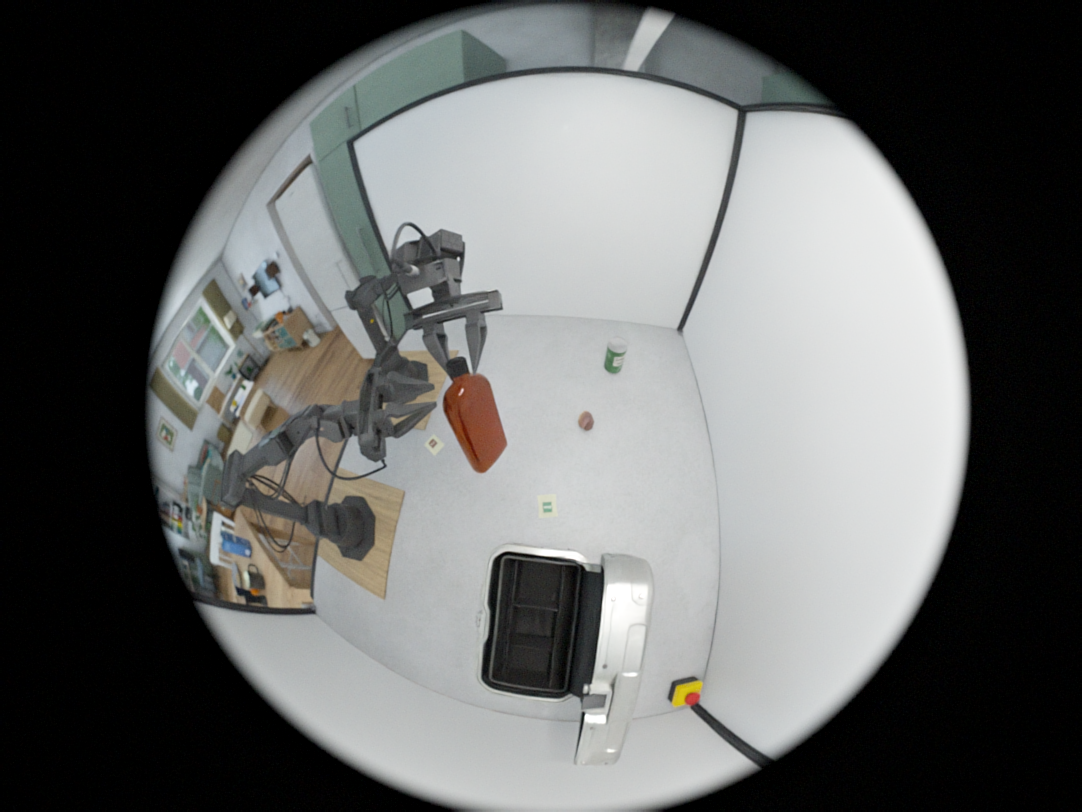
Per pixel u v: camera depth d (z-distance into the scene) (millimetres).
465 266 755
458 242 284
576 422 680
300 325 1964
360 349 1718
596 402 714
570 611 407
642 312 864
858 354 144
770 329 368
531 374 776
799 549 217
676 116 225
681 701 203
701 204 450
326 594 349
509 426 677
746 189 302
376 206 479
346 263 945
